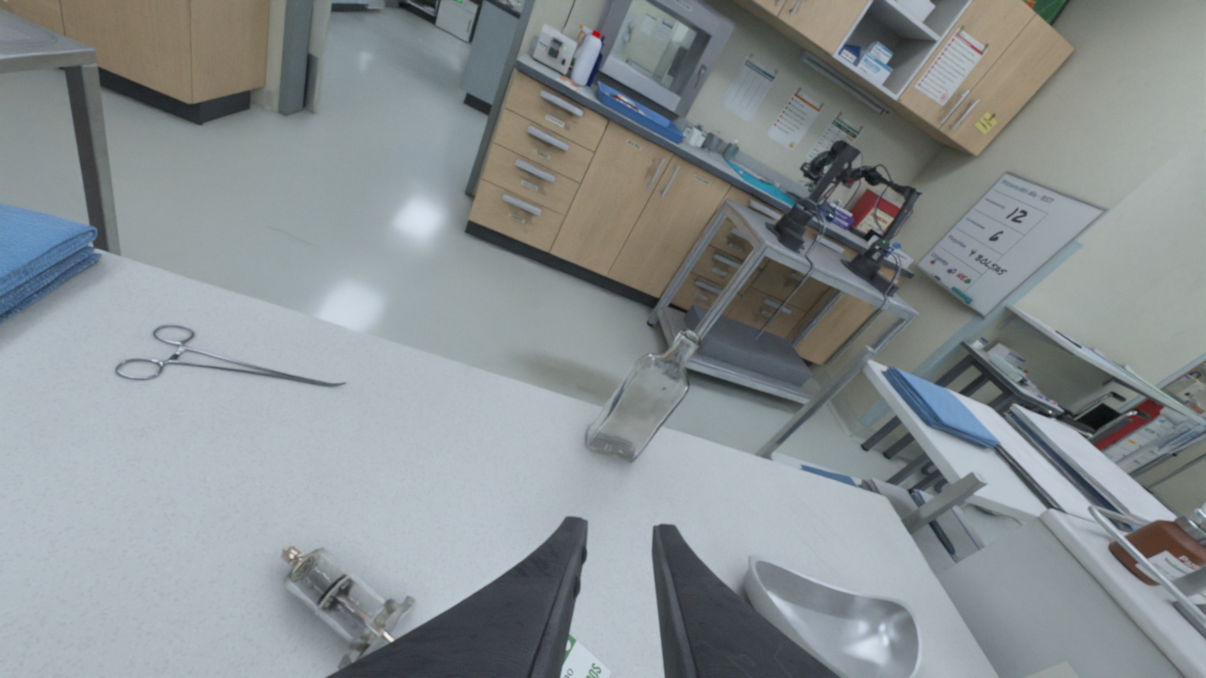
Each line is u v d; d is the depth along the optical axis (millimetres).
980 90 2329
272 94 2437
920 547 1154
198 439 392
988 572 710
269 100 2452
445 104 4014
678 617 53
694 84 2420
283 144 2260
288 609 334
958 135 2456
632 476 594
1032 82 2320
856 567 661
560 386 1825
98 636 282
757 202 2347
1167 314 2272
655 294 2642
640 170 2216
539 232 2376
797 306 2750
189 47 1836
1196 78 1805
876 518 783
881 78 2314
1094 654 584
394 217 2218
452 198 2666
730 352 2295
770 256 1868
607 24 2242
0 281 382
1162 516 985
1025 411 1172
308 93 2605
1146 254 2054
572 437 598
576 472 556
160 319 459
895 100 2353
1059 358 2411
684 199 2315
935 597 692
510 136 2092
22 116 1602
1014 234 2222
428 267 2031
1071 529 636
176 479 363
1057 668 610
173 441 382
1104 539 662
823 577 614
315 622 335
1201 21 1852
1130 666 555
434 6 6999
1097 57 2165
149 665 283
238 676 297
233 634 310
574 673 387
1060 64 2278
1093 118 2092
